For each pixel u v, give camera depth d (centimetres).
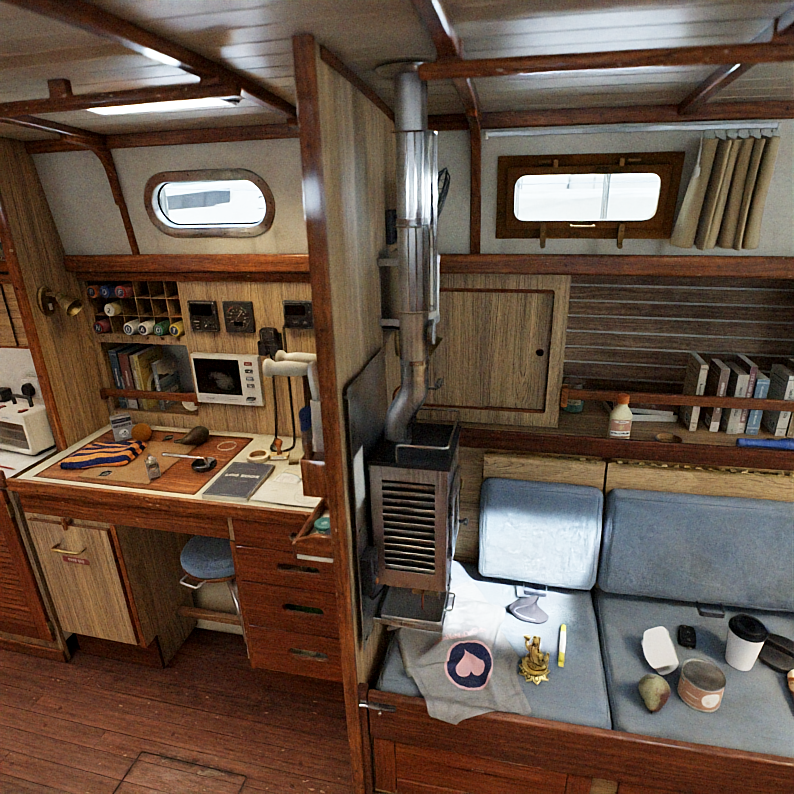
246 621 177.4
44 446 196.0
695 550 158.3
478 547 194.4
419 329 124.4
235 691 195.7
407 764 149.9
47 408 193.3
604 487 175.4
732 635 144.3
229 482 171.3
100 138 166.7
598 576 169.5
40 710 188.9
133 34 79.8
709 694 132.0
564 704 138.5
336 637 169.8
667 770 127.9
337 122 103.2
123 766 169.8
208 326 192.6
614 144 141.5
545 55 88.0
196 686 198.0
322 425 112.4
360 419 125.2
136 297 200.7
